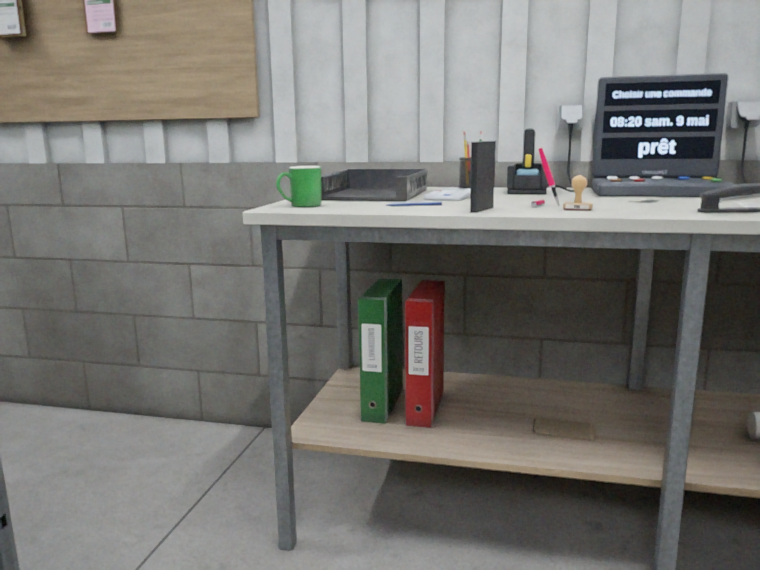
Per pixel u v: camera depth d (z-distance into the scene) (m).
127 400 2.605
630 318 2.063
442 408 1.910
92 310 2.543
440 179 2.102
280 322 1.594
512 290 2.132
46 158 2.435
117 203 2.404
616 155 1.876
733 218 1.284
